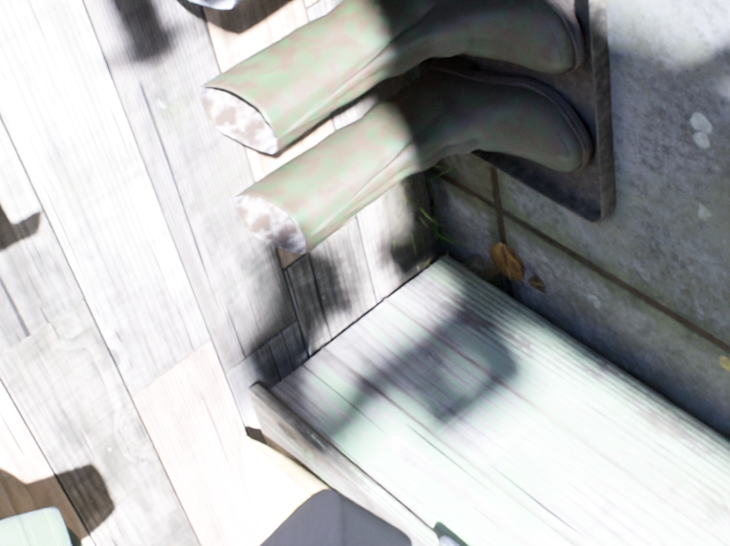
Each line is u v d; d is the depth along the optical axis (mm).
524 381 1902
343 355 1994
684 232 1646
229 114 1611
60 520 1557
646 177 1640
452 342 1976
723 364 1751
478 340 1971
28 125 1502
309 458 1903
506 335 1968
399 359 1970
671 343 1821
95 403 1788
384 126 1720
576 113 1656
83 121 1551
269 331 1962
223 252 1817
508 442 1831
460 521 1754
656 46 1479
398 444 1860
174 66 1607
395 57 1582
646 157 1616
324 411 1924
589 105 1639
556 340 1946
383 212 2009
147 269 1733
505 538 1724
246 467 1924
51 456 1779
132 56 1557
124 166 1625
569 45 1544
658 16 1447
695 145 1529
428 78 1786
